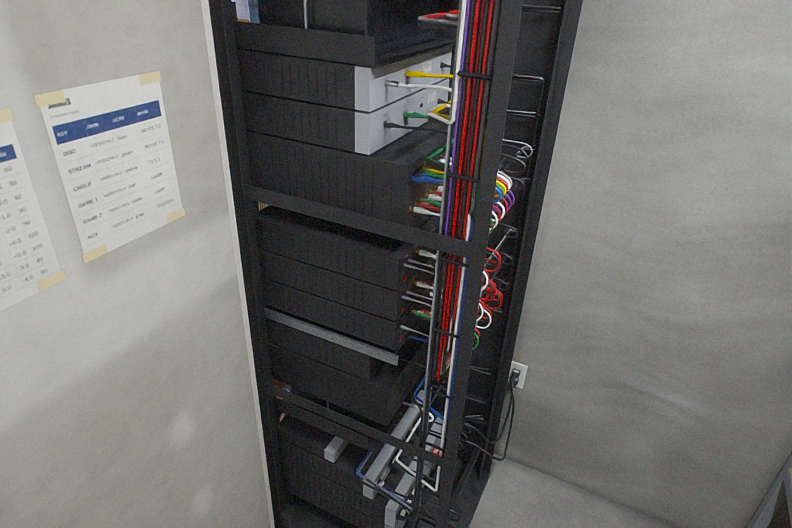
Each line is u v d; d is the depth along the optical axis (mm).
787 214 1384
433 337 1172
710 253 1512
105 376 992
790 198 1365
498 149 897
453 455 1289
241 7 1830
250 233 1320
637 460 1943
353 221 1109
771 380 1593
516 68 1365
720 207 1448
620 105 1447
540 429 2086
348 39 996
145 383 1089
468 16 836
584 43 1420
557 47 1246
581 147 1542
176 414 1199
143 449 1133
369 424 1618
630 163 1502
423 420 1310
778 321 1510
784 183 1356
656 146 1452
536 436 2111
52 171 803
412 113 1181
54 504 963
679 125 1405
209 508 1416
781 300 1482
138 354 1051
